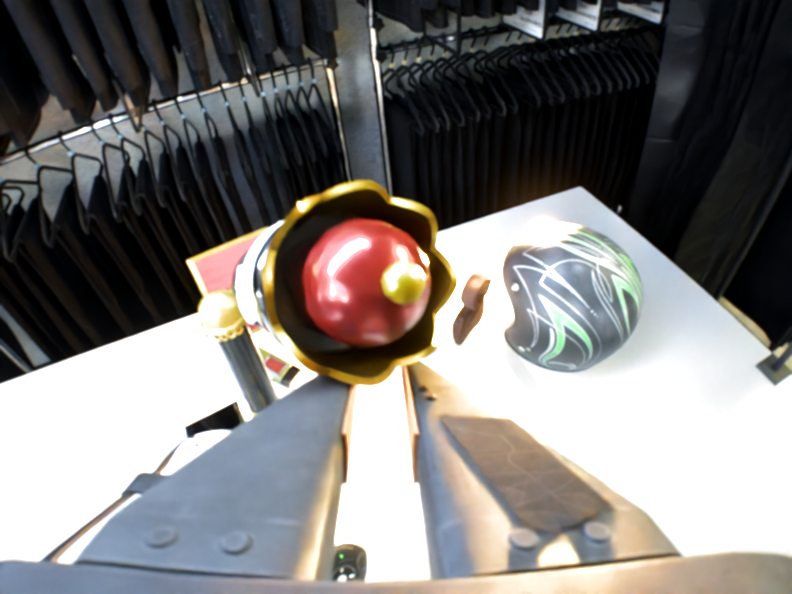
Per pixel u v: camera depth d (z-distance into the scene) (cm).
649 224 142.0
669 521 66.7
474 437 10.0
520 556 6.2
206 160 129.7
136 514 6.7
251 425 10.5
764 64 86.8
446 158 148.5
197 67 87.9
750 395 80.5
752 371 84.2
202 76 92.8
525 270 78.0
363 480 76.5
